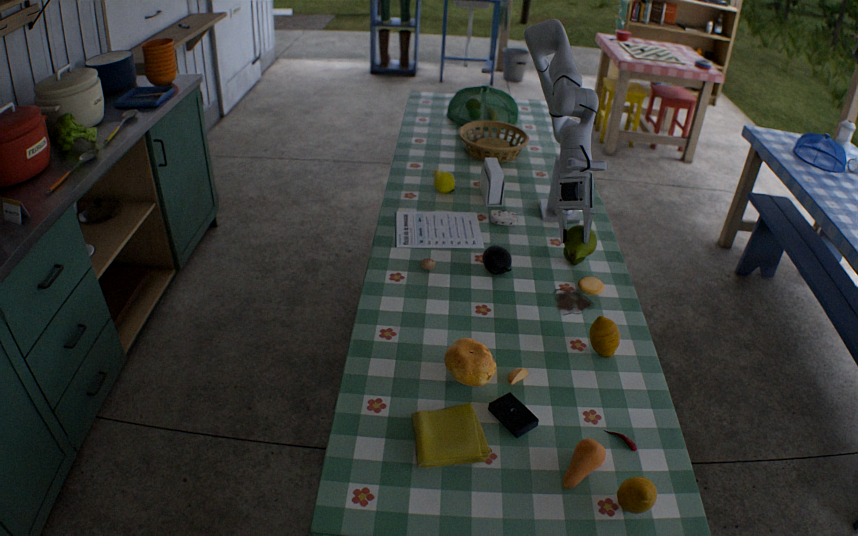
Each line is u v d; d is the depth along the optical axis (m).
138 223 2.290
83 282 1.843
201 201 2.883
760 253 2.977
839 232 2.076
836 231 2.097
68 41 2.343
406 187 2.110
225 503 1.822
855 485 1.907
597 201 2.106
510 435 1.238
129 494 1.794
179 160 2.575
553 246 1.847
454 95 2.679
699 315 2.768
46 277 1.617
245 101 4.792
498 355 1.439
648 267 3.082
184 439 2.019
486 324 1.530
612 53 3.936
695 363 2.490
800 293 2.957
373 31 5.292
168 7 3.324
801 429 2.167
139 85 2.547
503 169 2.270
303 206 3.407
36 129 1.710
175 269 2.670
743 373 2.442
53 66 2.265
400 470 1.152
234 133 4.236
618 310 1.602
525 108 2.841
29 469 1.489
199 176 2.828
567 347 1.473
